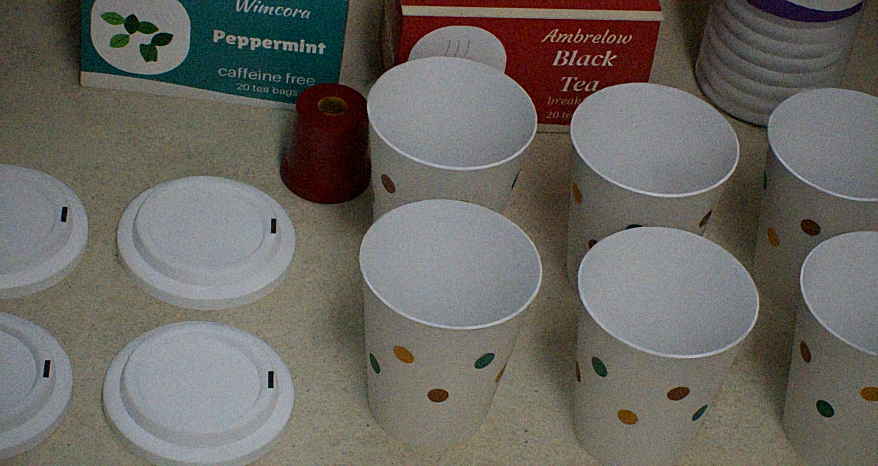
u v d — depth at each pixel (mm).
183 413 1019
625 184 1132
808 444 1051
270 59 1169
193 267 1080
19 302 1073
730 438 1063
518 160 1060
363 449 1032
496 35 1153
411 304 1054
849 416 1021
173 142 1165
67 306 1074
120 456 1013
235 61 1171
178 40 1163
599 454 1039
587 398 1022
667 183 1126
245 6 1146
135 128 1170
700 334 1047
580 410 1036
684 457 1051
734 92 1219
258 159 1163
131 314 1076
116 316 1074
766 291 1132
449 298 1054
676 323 1053
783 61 1195
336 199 1143
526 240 1011
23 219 1096
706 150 1101
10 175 1114
